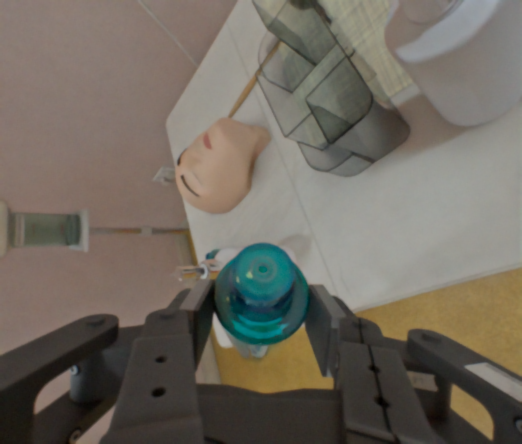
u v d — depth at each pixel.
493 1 0.152
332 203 0.398
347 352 0.059
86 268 1.463
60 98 0.804
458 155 0.291
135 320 1.499
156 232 1.083
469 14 0.157
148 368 0.050
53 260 1.385
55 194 1.183
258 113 0.514
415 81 0.215
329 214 0.402
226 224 0.577
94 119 0.900
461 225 0.288
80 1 0.621
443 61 0.174
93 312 1.392
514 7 0.160
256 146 0.488
